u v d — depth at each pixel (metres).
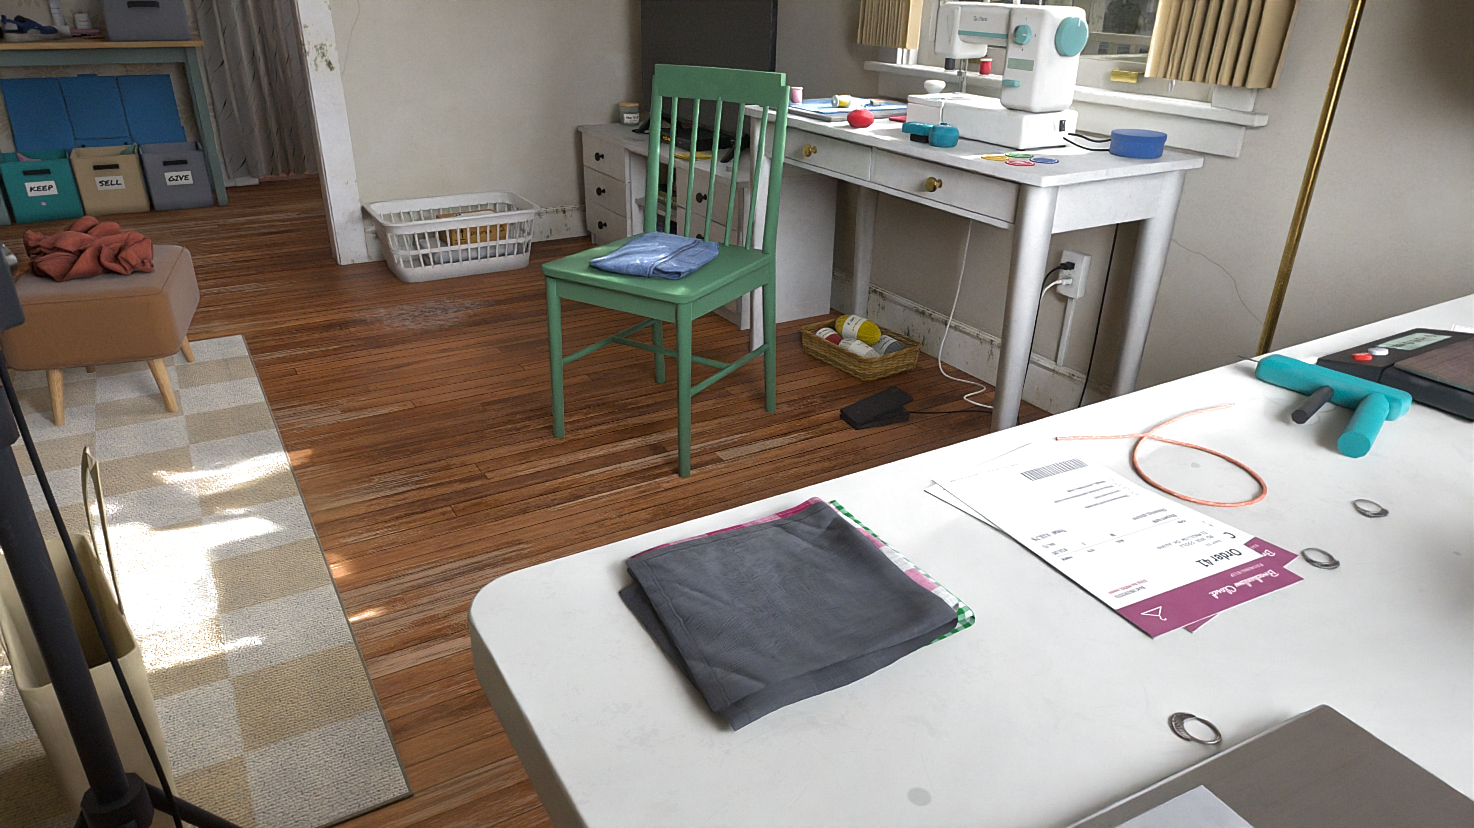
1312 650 0.563
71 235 2.425
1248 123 1.980
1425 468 0.778
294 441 2.409
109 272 2.470
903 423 2.574
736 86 2.341
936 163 2.139
